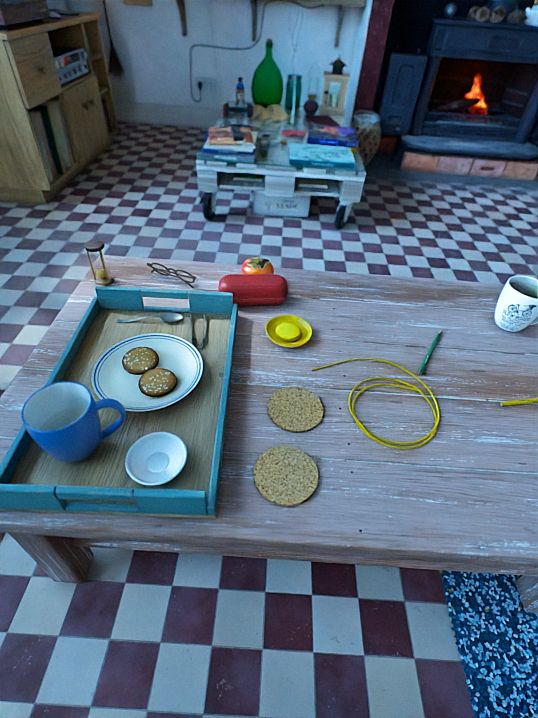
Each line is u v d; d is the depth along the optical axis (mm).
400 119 2751
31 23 1869
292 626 814
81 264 1726
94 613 811
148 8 2792
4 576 849
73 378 723
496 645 803
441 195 2524
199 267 1027
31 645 768
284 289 899
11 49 1660
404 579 890
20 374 733
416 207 2367
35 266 1695
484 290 1026
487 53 2509
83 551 829
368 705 733
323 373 779
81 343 786
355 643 799
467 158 2748
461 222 2252
